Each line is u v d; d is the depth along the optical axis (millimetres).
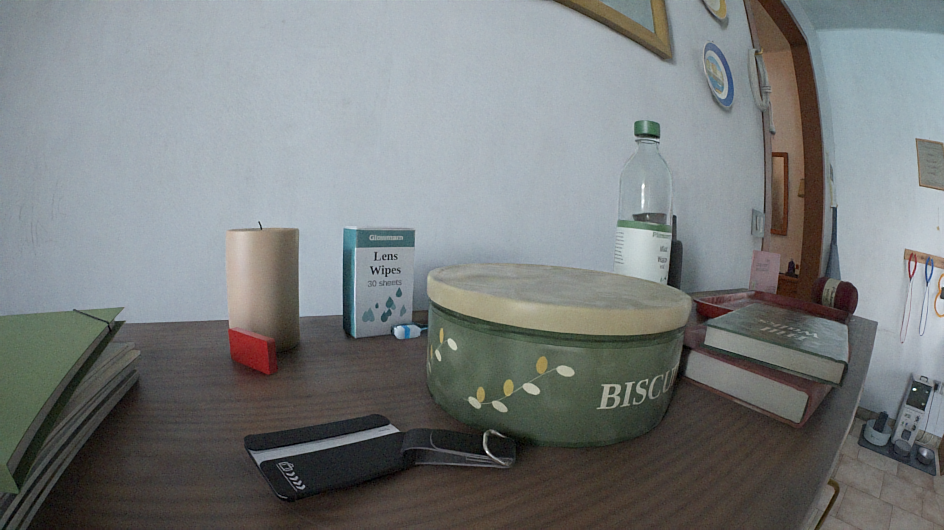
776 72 2087
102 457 122
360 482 146
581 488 157
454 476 167
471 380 209
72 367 124
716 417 214
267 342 253
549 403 189
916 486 656
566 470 172
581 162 575
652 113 636
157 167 327
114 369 168
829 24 1273
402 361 309
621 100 594
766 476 142
